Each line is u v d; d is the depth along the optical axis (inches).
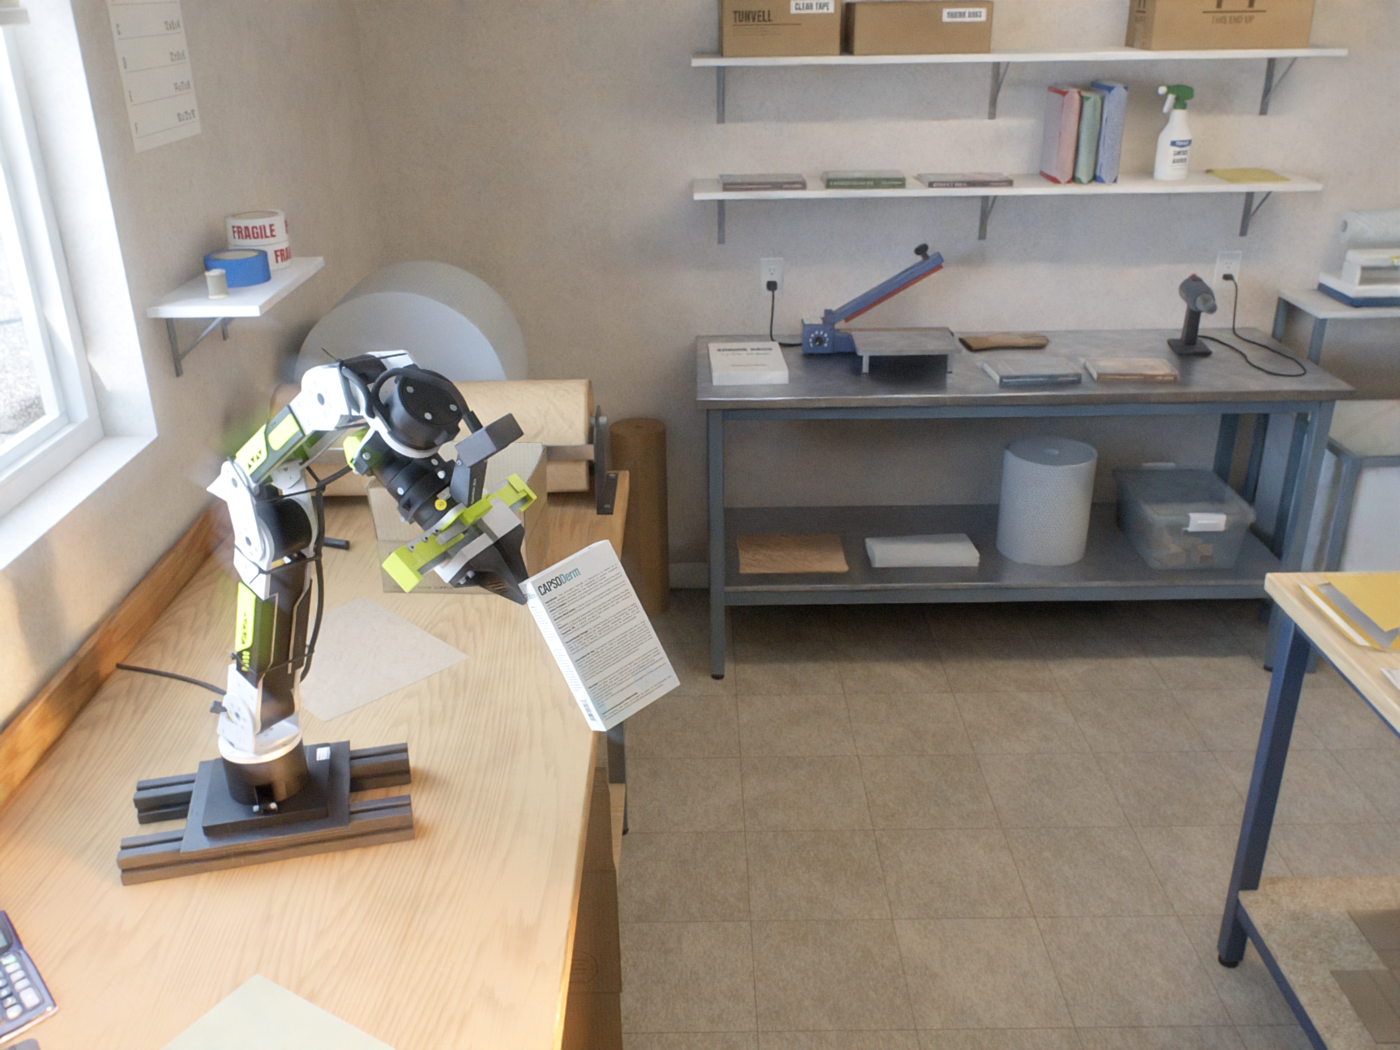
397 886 55.95
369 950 52.27
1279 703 88.51
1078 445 140.46
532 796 61.98
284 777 57.68
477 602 81.46
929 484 156.26
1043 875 109.09
